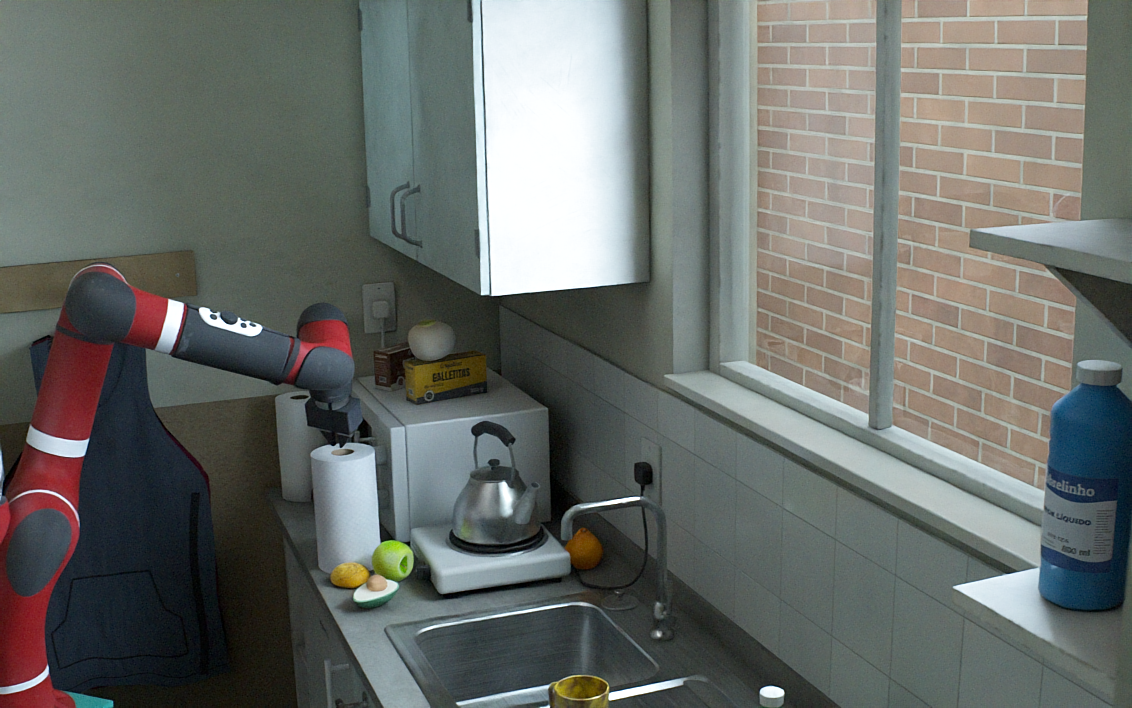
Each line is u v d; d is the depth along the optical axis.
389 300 3.156
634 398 2.546
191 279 2.972
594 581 2.559
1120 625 1.228
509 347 3.220
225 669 3.094
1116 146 1.329
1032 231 1.235
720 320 2.359
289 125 3.001
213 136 2.945
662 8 2.279
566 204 2.353
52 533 2.142
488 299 3.253
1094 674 1.145
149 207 2.926
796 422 2.070
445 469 2.739
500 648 2.419
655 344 2.451
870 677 1.857
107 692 3.106
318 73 3.000
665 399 2.415
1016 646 1.547
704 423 2.276
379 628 2.370
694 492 2.340
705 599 2.338
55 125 2.819
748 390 2.264
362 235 3.112
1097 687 1.143
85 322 2.127
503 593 2.513
